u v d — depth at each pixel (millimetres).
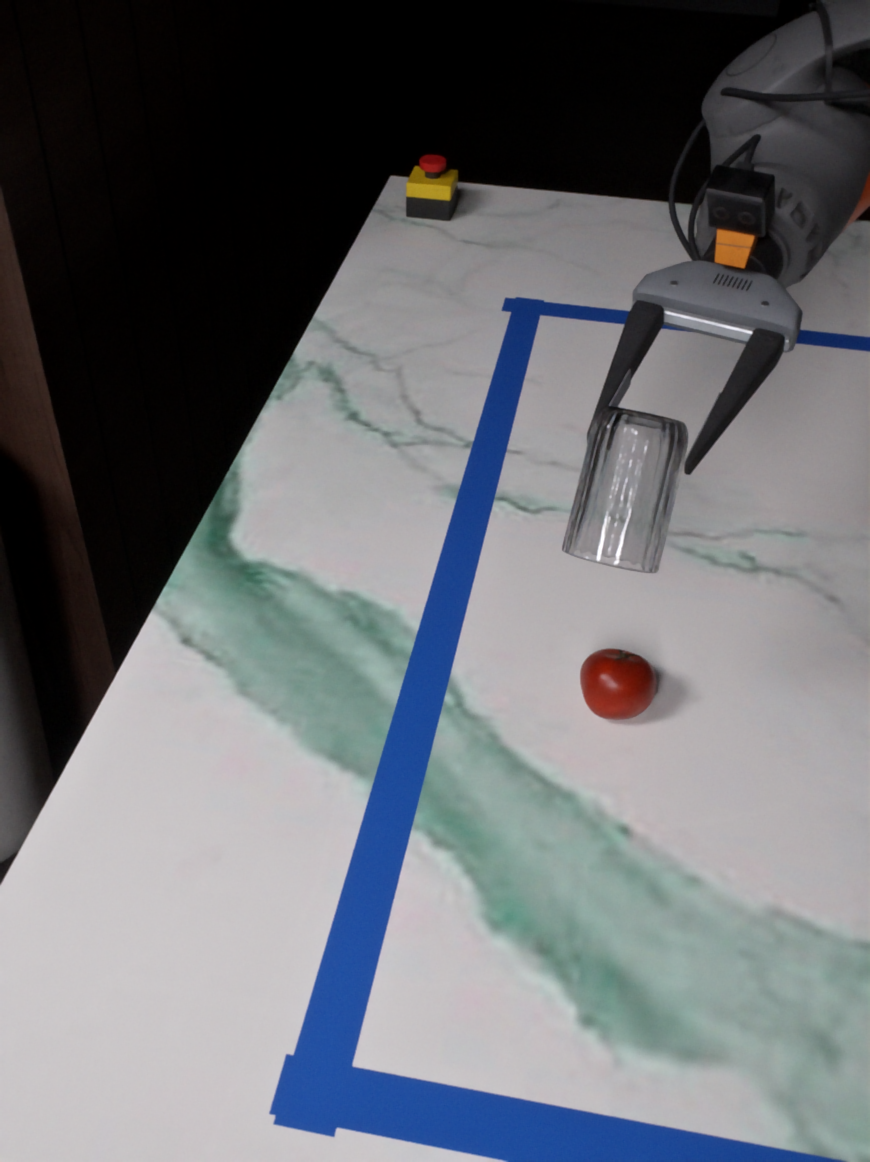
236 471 1204
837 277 1589
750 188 758
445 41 3855
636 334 806
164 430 1807
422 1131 691
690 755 922
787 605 1064
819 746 933
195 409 1934
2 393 1423
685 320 819
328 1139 686
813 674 996
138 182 1583
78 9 1349
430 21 3541
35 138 1294
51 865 828
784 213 820
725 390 764
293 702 955
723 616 1050
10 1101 699
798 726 949
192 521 1997
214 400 2024
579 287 1546
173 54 1641
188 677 974
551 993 762
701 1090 714
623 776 904
